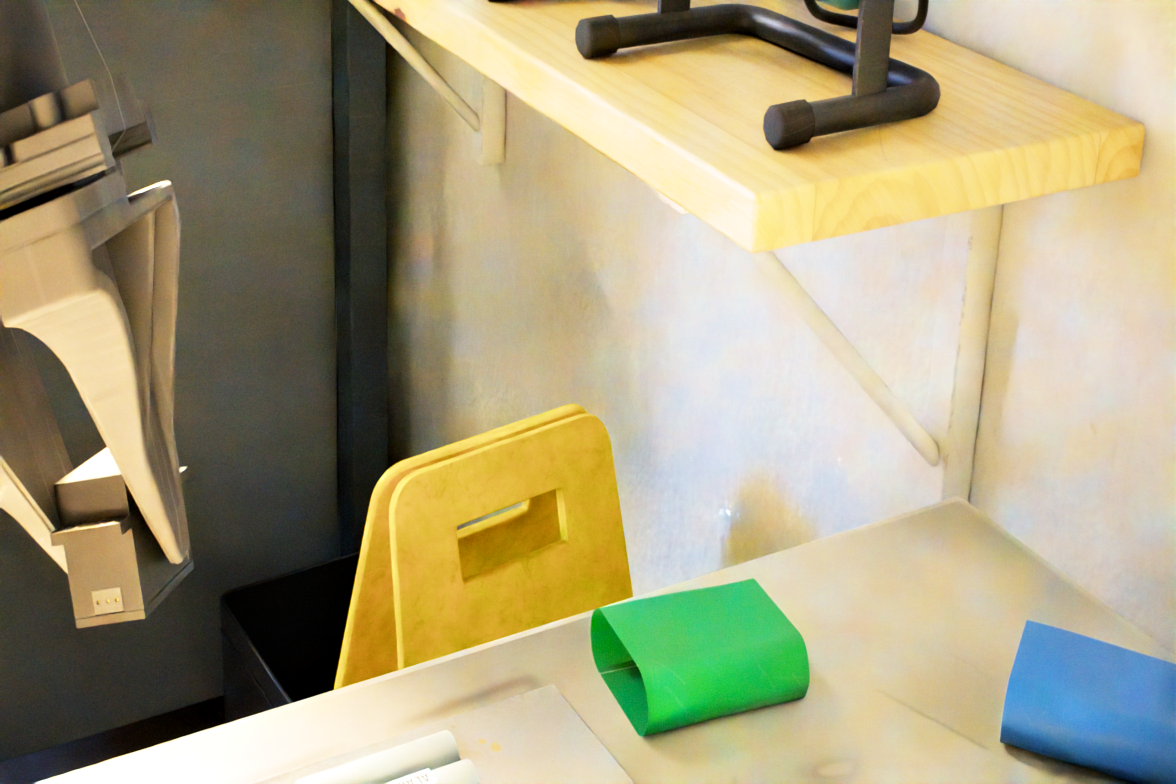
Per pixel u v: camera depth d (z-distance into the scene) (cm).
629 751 70.6
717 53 102.3
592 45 98.8
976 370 109.4
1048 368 104.9
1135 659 73.5
